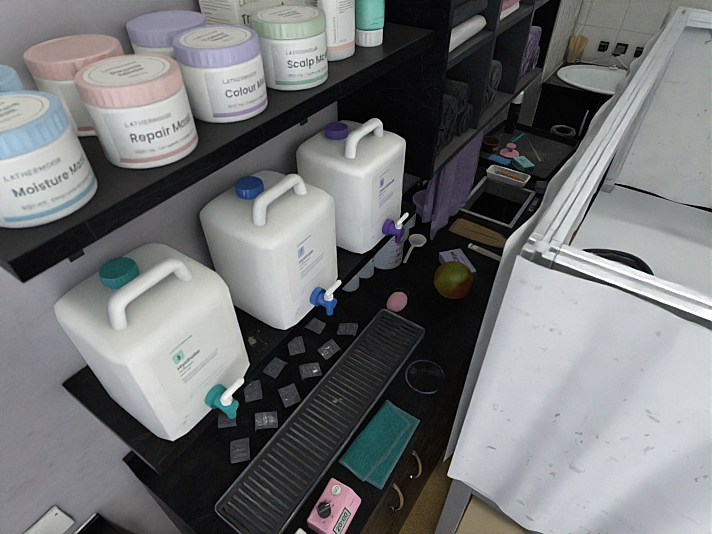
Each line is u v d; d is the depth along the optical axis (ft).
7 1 1.558
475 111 3.693
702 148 5.284
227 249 2.322
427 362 3.693
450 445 3.217
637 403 1.889
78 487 2.697
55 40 1.663
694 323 1.631
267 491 2.957
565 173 2.489
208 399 2.087
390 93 3.064
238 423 3.318
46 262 1.241
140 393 1.791
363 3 2.253
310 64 1.914
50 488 2.524
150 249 2.076
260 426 3.270
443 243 4.809
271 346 2.472
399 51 2.372
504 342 2.160
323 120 3.336
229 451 3.163
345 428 3.207
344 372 3.627
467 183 4.434
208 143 1.618
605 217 5.538
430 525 5.471
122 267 1.890
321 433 3.249
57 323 2.178
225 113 1.706
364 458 3.097
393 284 4.363
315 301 2.566
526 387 2.292
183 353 1.848
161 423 1.945
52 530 2.608
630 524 2.400
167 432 2.001
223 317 1.981
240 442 3.203
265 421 3.302
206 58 1.571
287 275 2.294
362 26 2.329
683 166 5.499
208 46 1.586
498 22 3.247
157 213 2.419
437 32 2.648
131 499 3.157
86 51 1.566
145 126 1.398
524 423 2.490
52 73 1.506
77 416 2.490
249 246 2.175
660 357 1.712
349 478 3.016
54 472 2.505
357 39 2.405
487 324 2.363
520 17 3.632
